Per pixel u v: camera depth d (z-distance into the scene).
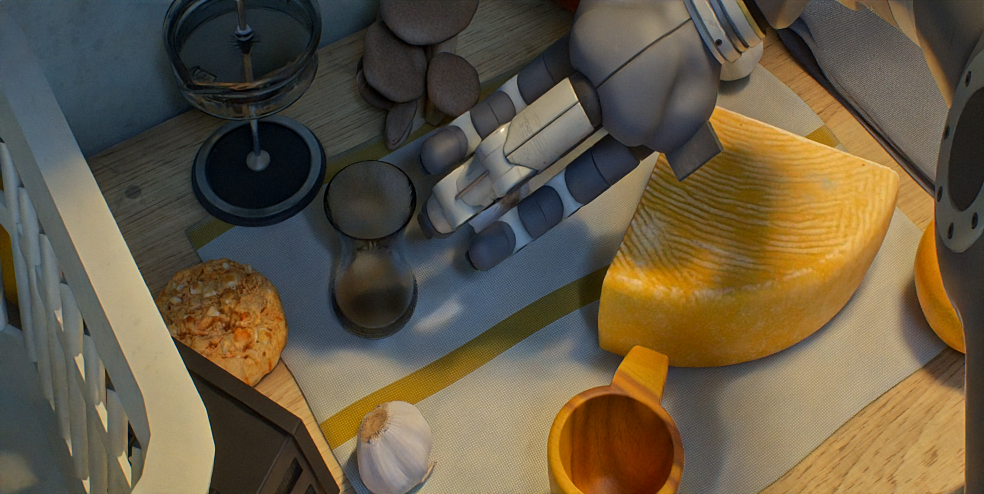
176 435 0.667
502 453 0.935
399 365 0.974
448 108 1.020
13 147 0.811
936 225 0.521
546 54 0.956
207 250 1.028
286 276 1.017
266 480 0.805
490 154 0.880
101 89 1.063
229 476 0.808
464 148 0.954
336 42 1.162
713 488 0.923
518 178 0.877
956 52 0.549
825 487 0.928
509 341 0.989
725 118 1.025
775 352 0.984
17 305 0.972
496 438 0.942
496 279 1.021
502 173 0.879
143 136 1.095
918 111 1.121
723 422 0.954
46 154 0.770
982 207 0.476
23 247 0.851
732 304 0.933
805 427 0.953
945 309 0.955
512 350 0.984
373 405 0.954
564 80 0.879
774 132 1.018
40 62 1.020
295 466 0.837
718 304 0.932
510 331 0.994
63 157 0.766
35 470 0.911
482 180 0.891
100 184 1.065
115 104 1.078
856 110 1.123
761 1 0.857
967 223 0.486
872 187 0.990
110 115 1.080
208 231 1.039
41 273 0.831
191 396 0.680
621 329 0.957
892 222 1.061
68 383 0.812
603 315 0.953
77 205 0.748
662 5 0.871
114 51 1.051
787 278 0.941
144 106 1.094
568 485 0.831
